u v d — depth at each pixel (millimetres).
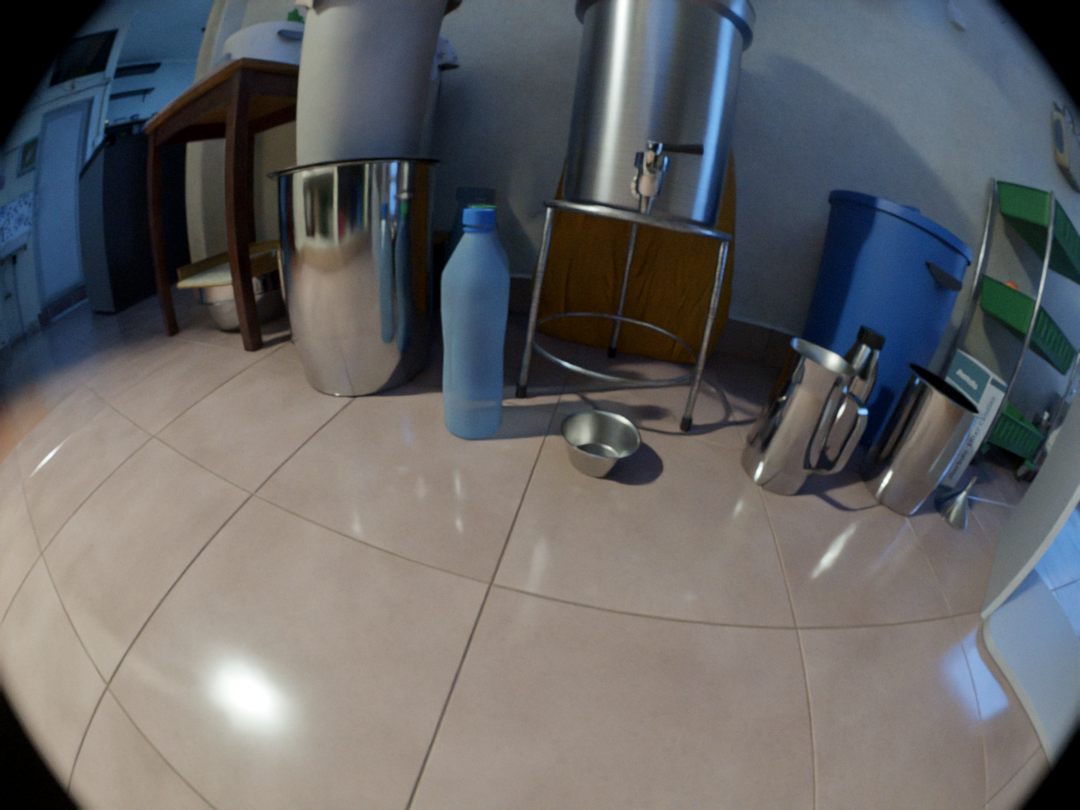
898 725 169
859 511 440
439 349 728
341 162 356
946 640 231
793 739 193
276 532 322
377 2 241
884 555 365
